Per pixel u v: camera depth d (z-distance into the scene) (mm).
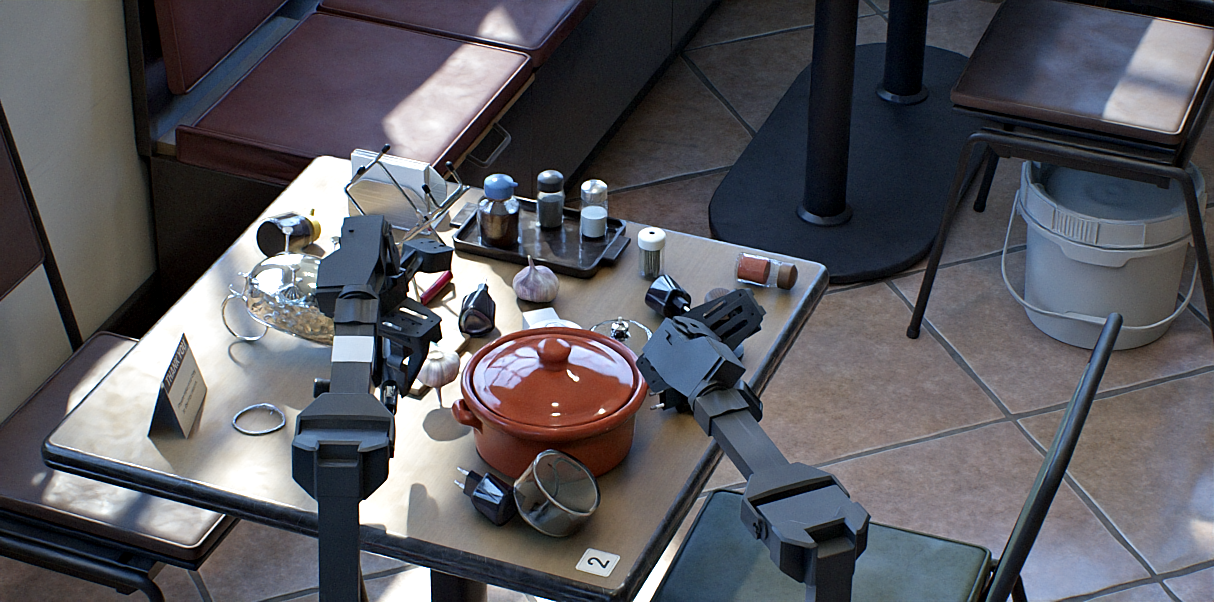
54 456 3403
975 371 4830
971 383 4800
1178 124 4598
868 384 4793
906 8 5432
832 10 4934
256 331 3611
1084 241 4749
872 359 4855
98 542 3724
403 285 3221
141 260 4741
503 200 3770
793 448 4640
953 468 4601
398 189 3678
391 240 3166
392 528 3281
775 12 5897
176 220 4684
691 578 3615
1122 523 4487
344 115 4616
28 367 4464
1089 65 4749
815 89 5036
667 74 5672
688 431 3446
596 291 3698
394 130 4589
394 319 3203
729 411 2929
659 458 3400
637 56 5372
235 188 4601
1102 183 4882
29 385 4479
